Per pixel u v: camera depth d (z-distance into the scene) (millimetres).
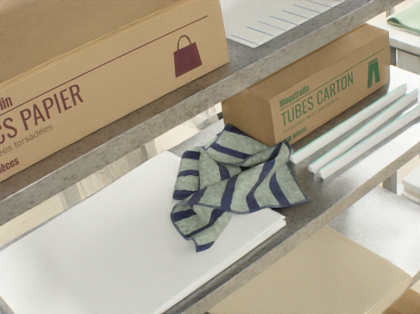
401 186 2516
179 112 994
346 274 1679
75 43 901
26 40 941
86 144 936
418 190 2369
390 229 1851
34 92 876
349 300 1606
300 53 1111
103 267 1269
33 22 994
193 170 1453
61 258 1307
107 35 912
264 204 1341
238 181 1345
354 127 1540
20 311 1202
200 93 1006
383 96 1583
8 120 867
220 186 1360
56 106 904
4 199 860
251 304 1650
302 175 1427
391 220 1880
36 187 885
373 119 1512
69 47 894
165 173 1485
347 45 1570
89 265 1279
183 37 993
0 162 882
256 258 1247
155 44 967
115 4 995
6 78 850
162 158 1534
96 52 912
